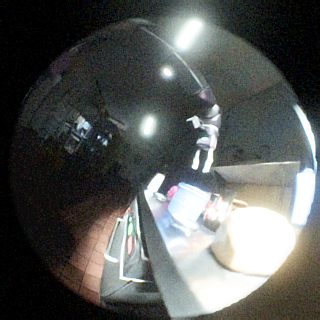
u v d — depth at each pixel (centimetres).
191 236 13.1
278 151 28.3
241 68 35.8
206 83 16.7
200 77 14.7
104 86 188.7
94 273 22.6
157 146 508.9
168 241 9.0
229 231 7.6
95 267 29.4
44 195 43.7
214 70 67.0
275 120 30.0
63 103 133.8
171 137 340.7
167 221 16.3
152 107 228.3
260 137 48.4
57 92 78.8
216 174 65.3
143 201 27.4
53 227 29.6
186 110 183.9
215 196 42.4
